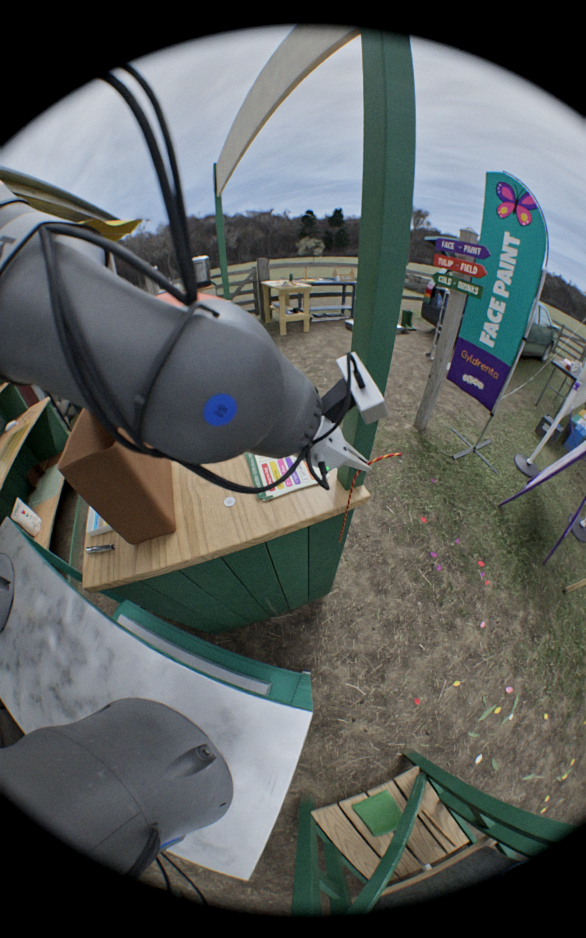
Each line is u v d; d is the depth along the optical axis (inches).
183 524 18.53
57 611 10.73
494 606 42.53
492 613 41.53
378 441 78.05
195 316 4.41
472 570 49.11
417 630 41.49
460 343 66.71
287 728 8.54
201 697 9.32
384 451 75.07
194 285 3.71
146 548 16.87
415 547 54.10
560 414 52.90
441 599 45.40
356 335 12.33
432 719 28.44
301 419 9.04
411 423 84.87
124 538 15.86
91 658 9.32
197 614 27.36
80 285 2.88
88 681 8.16
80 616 11.04
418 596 46.34
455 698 30.59
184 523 18.59
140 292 3.67
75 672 8.24
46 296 2.51
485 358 60.35
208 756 6.60
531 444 80.23
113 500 13.27
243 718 8.78
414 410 90.47
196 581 20.52
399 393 98.46
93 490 11.97
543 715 21.08
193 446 5.90
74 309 2.97
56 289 2.37
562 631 33.81
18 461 42.45
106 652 9.92
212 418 5.52
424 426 81.99
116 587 16.24
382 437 79.38
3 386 30.44
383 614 44.32
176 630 34.31
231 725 8.41
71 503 59.52
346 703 32.69
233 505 19.88
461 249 38.61
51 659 8.12
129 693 8.52
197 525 18.53
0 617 7.75
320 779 21.66
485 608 42.60
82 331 3.22
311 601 44.43
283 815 15.11
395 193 5.94
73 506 58.83
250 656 38.68
